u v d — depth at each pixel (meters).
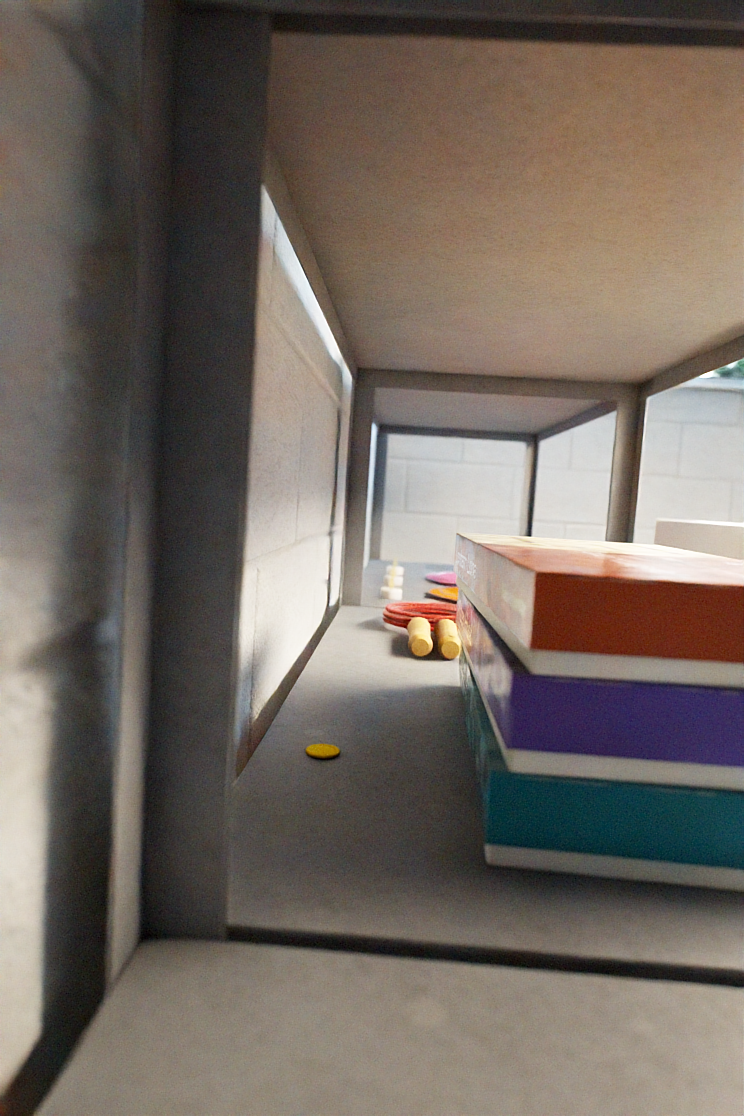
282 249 0.610
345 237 0.569
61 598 0.254
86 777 0.286
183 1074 0.226
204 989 0.265
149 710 0.286
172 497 0.282
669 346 0.869
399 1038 0.247
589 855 0.363
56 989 0.272
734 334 0.792
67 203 0.239
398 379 1.156
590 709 0.353
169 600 0.285
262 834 0.386
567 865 0.365
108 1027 0.244
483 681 0.465
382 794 0.448
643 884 0.360
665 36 0.270
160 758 0.290
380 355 1.040
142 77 0.239
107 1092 0.218
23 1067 0.250
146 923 0.296
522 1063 0.240
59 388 0.242
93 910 0.302
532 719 0.355
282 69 0.347
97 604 0.285
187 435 0.279
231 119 0.269
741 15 0.255
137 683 0.271
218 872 0.293
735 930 0.325
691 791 0.354
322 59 0.337
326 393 0.986
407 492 2.770
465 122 0.385
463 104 0.367
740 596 0.346
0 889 0.227
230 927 0.307
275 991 0.266
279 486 0.672
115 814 0.259
